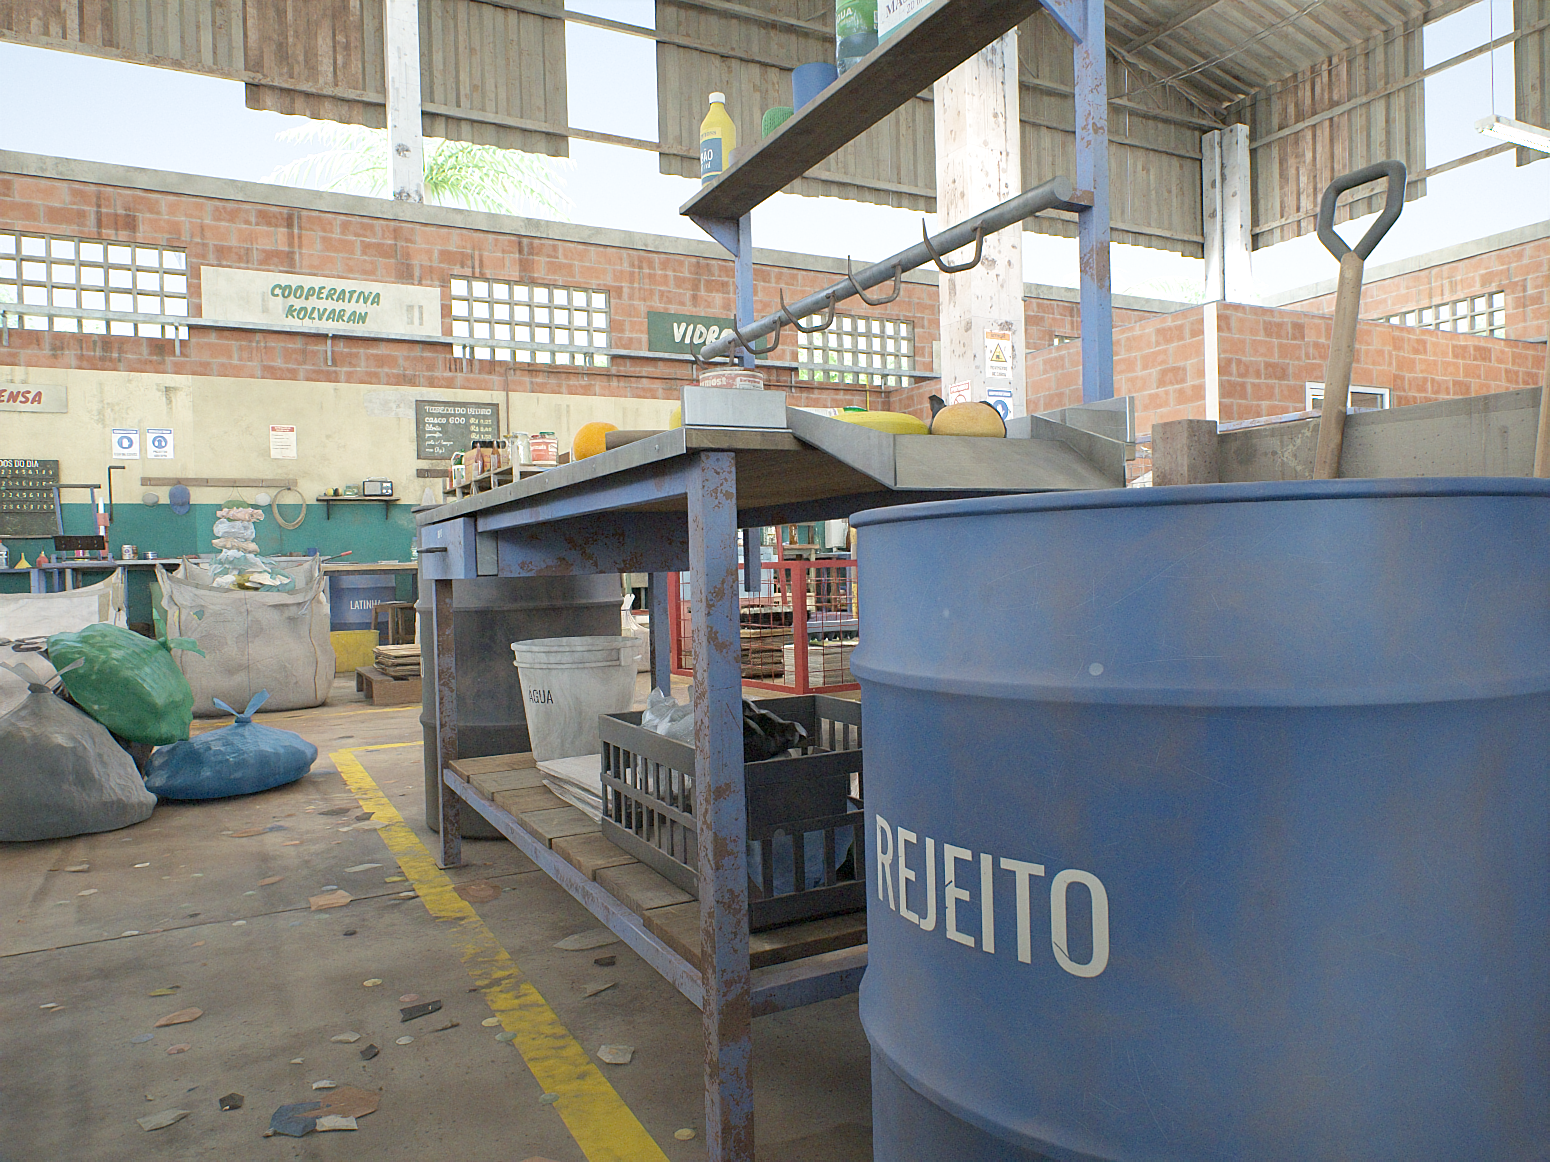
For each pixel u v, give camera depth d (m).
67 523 8.649
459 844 2.452
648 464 1.216
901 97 1.734
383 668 5.837
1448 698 0.633
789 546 9.025
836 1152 1.215
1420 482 0.631
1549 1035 0.684
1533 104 11.789
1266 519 0.638
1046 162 13.965
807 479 1.495
